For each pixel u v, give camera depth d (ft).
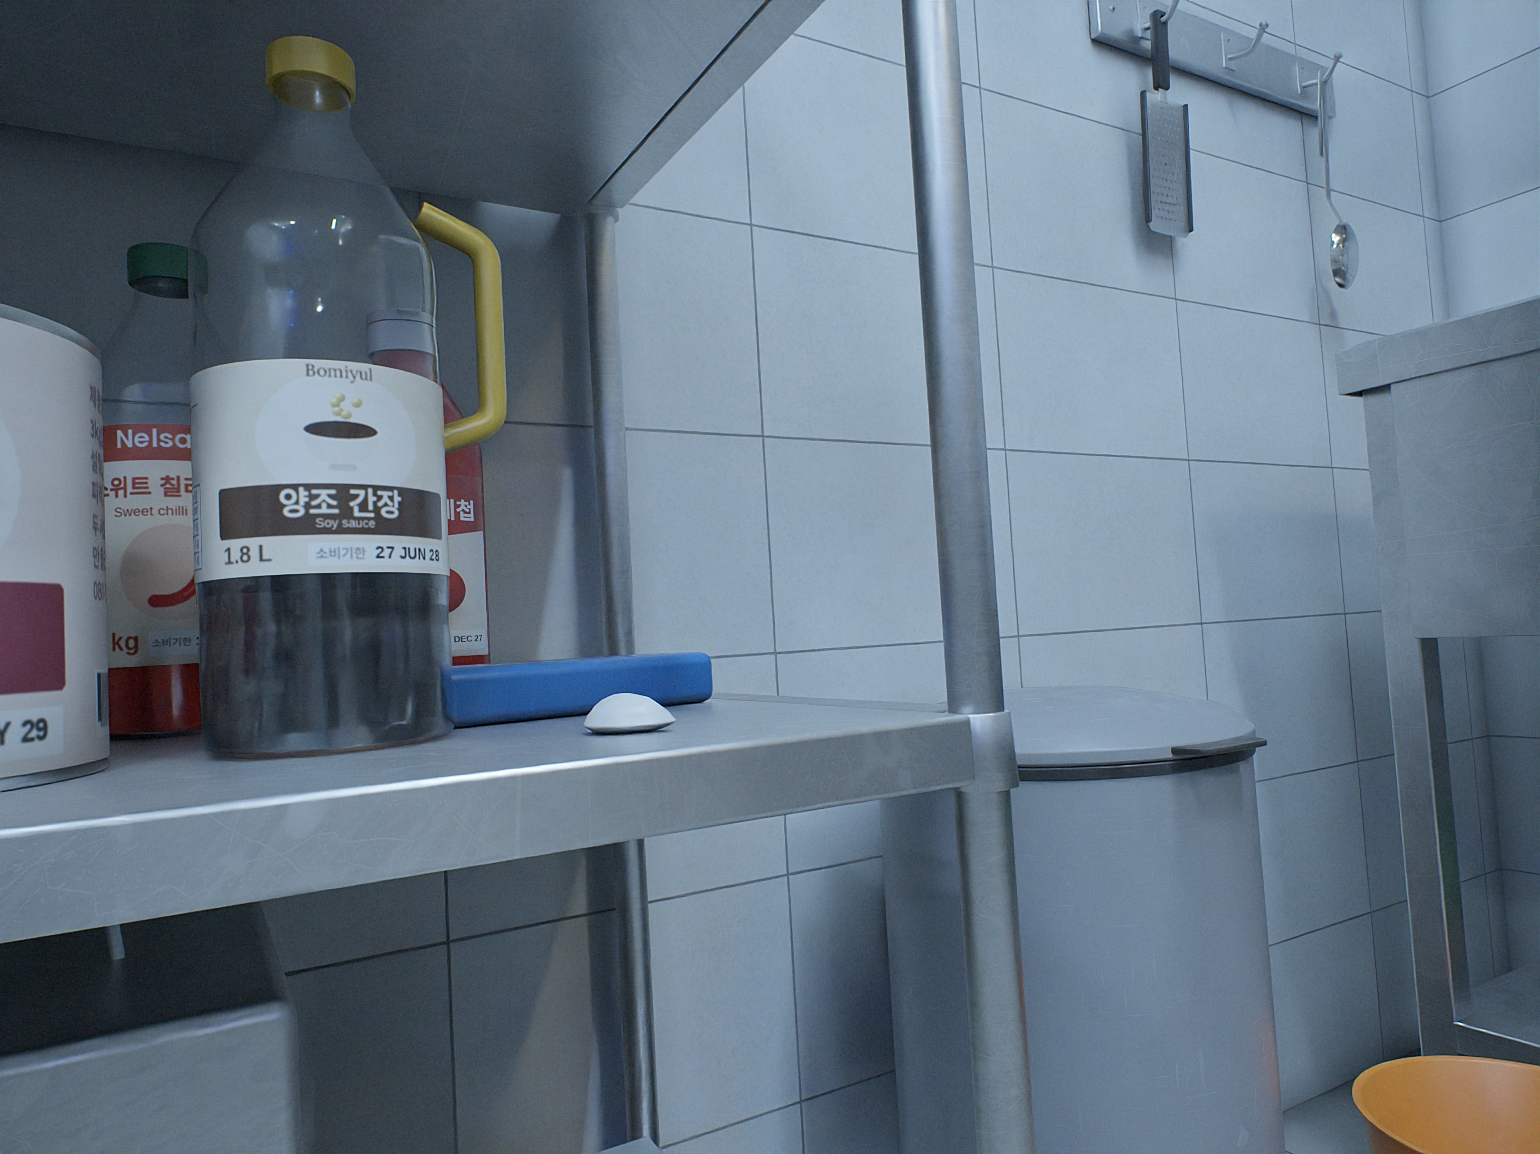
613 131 2.304
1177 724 2.347
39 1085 1.167
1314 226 4.651
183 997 1.327
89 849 0.901
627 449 2.860
